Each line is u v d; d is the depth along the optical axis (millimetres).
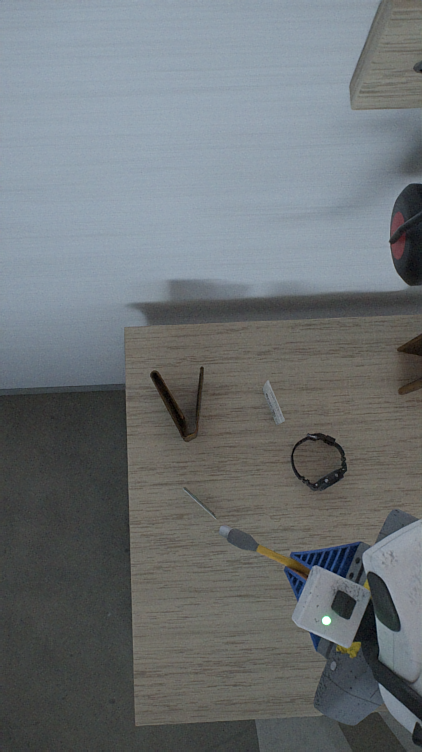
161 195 560
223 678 836
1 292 830
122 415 1830
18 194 545
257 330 900
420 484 874
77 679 1731
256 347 897
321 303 965
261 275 809
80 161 492
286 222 636
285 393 888
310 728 1711
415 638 343
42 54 365
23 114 425
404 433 884
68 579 1766
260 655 841
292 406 886
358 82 383
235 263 756
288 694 834
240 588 852
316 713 832
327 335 901
